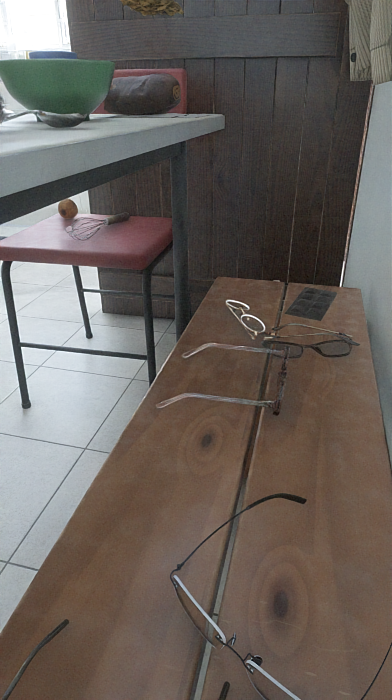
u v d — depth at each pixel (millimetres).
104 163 386
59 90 535
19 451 1121
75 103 559
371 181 1054
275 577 347
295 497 398
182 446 478
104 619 319
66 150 326
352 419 517
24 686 282
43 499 986
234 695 277
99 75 551
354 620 318
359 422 512
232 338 691
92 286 2097
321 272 1550
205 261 1619
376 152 1022
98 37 1323
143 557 363
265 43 1245
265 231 1522
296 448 475
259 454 467
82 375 1427
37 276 2218
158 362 1495
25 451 1121
